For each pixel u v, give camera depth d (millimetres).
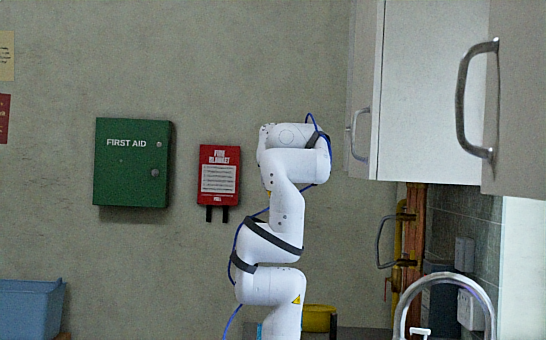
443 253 2844
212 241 3897
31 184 3883
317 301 3906
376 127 2243
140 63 3886
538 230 2189
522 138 952
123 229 3890
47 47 3879
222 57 3891
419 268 2885
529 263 2190
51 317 3631
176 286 3896
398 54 2241
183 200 3893
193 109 3891
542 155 883
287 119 3898
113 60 3884
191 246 3896
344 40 3899
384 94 2241
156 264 3894
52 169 3884
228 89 3893
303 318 3171
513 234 2188
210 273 3898
